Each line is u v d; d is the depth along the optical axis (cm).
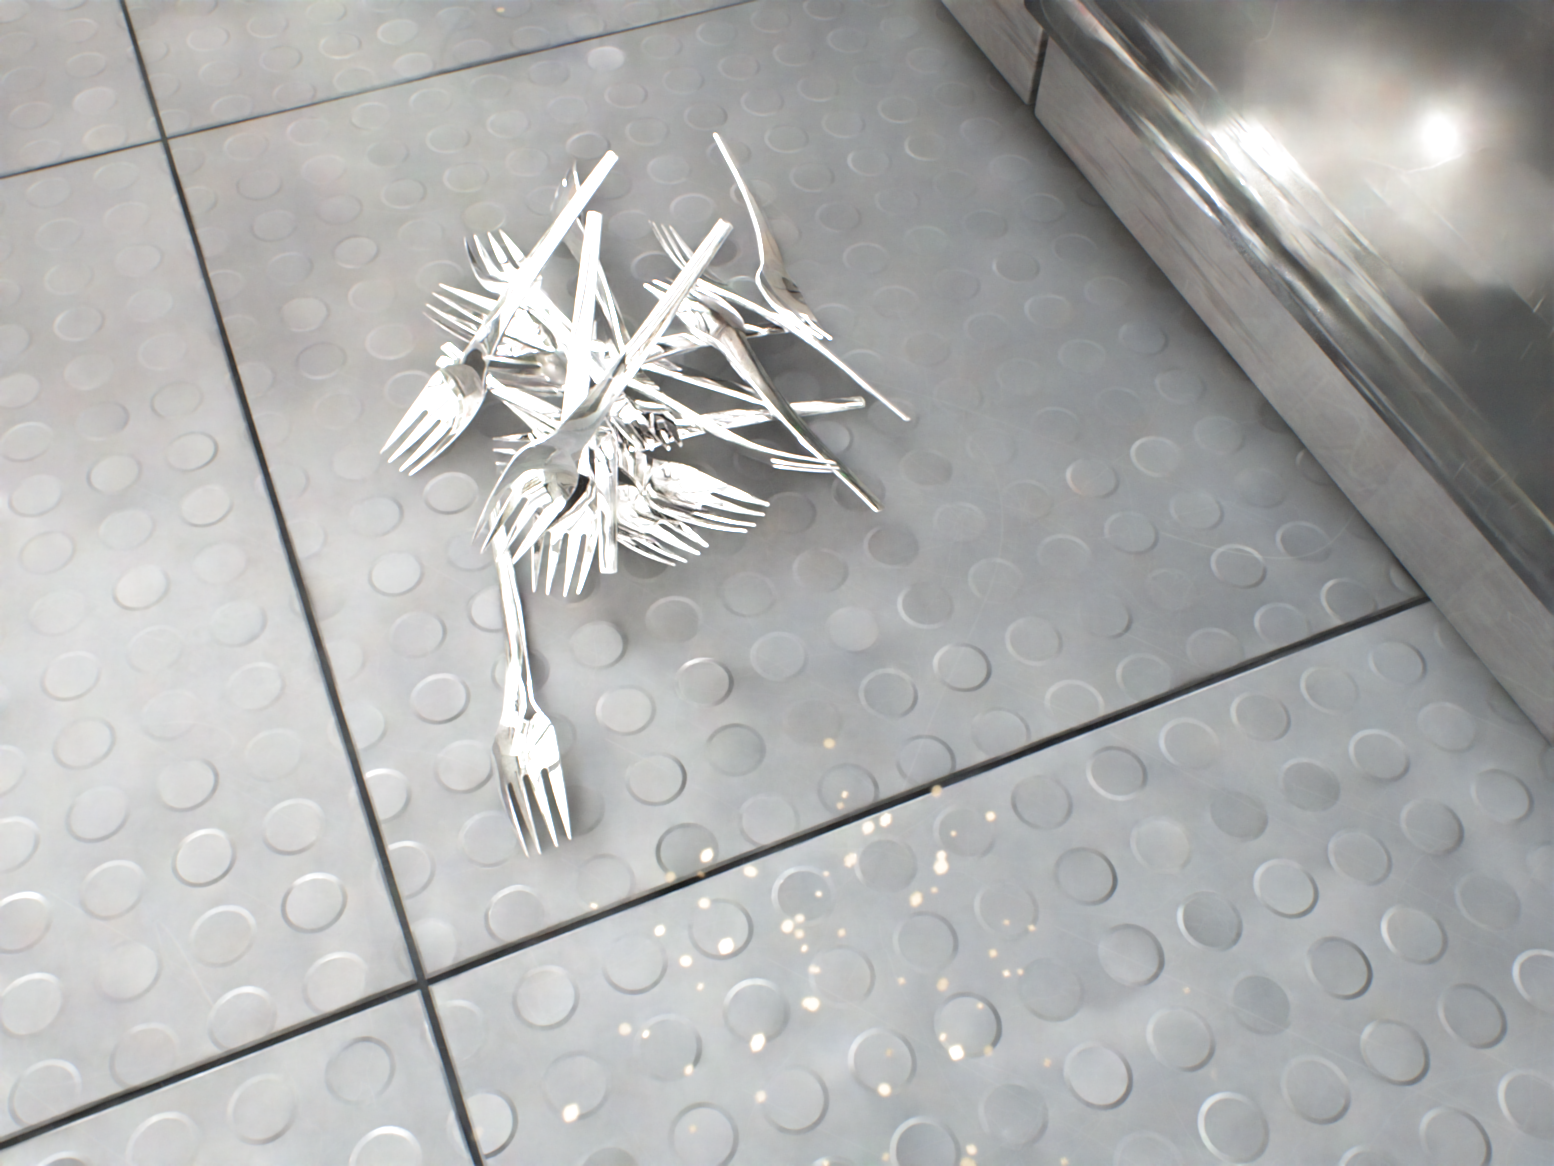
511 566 62.3
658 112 80.4
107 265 72.8
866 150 79.0
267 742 58.0
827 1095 50.8
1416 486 61.3
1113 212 76.6
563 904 54.5
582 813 56.6
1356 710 59.9
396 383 68.9
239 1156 49.2
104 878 54.7
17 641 60.4
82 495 64.7
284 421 67.4
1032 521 65.1
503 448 66.8
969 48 84.2
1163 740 59.0
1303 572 63.8
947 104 81.3
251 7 84.9
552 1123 50.0
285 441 66.7
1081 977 53.4
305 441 66.8
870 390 67.2
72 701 58.9
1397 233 47.1
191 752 57.7
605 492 61.9
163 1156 49.1
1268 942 54.3
